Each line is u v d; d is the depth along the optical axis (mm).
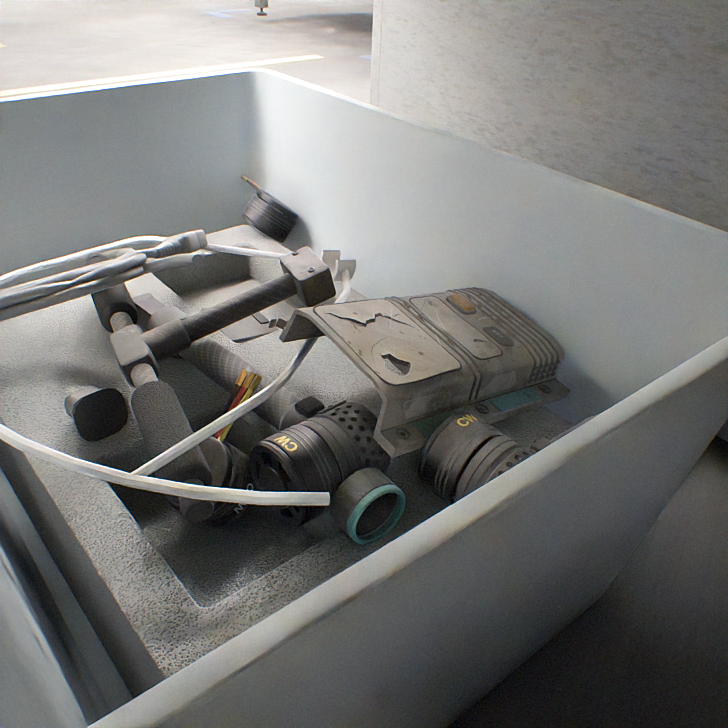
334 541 361
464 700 391
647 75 538
